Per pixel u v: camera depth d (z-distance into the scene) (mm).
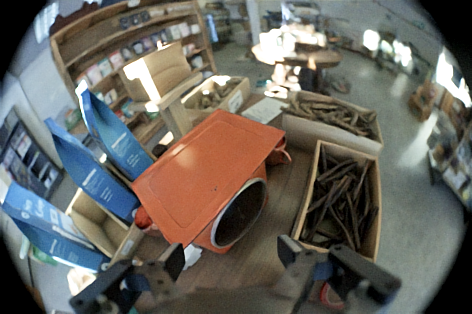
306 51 1339
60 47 559
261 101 784
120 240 400
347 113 459
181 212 185
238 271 325
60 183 2030
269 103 760
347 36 4018
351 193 319
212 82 868
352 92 2005
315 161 361
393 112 1533
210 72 2805
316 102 513
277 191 454
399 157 1061
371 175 327
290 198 431
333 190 302
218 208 178
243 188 265
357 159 361
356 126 421
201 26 2106
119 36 1121
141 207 395
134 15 1073
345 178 322
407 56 2459
